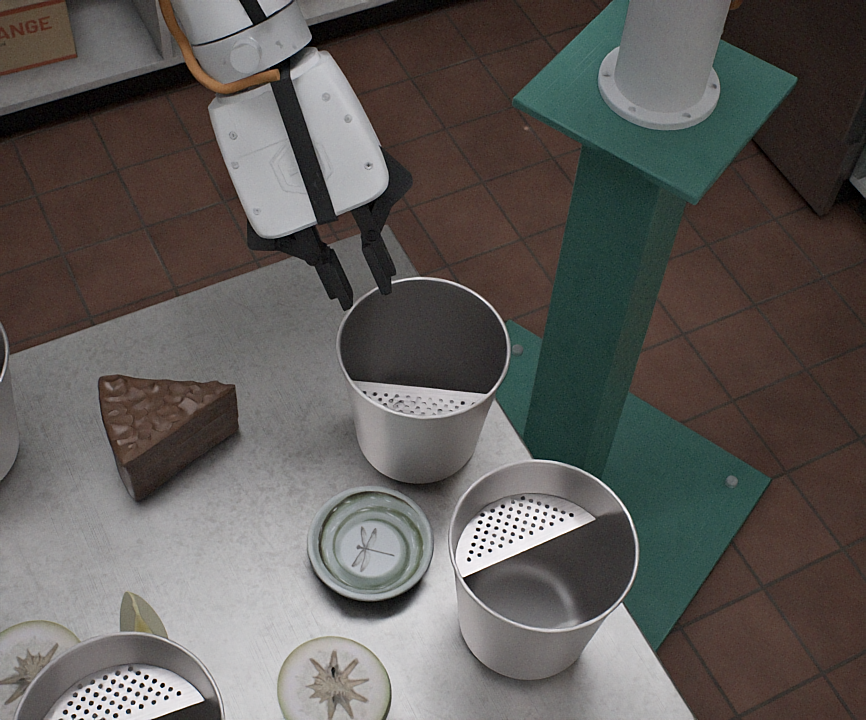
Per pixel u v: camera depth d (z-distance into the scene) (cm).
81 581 100.4
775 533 208.6
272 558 102.3
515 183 249.1
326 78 87.0
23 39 238.0
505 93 263.0
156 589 100.3
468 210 244.6
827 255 242.6
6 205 239.9
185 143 250.9
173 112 255.5
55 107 250.3
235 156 88.9
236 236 238.3
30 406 109.2
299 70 86.3
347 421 109.9
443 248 239.1
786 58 235.5
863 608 201.8
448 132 256.0
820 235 245.3
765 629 199.0
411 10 274.2
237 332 114.6
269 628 99.0
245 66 83.7
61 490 104.8
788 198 250.3
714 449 215.6
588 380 171.4
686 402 222.2
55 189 242.6
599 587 97.3
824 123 232.1
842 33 219.8
